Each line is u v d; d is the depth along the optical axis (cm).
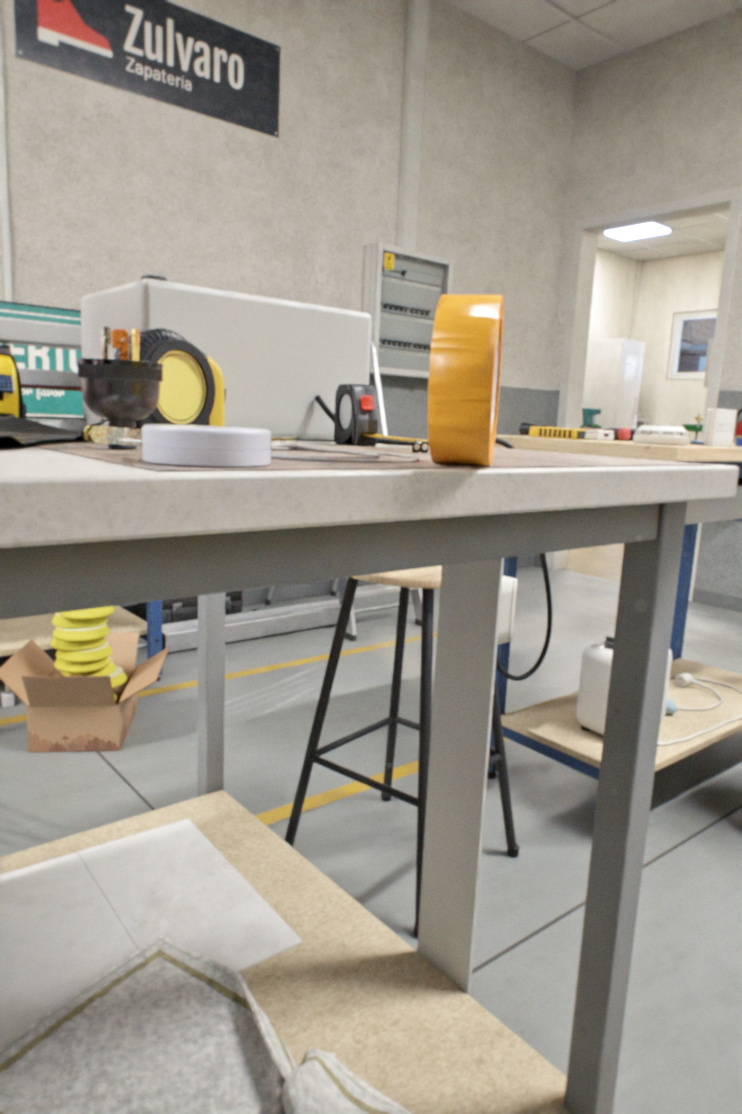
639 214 425.9
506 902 149.1
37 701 200.2
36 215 281.5
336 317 84.8
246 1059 88.5
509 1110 83.9
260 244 340.6
